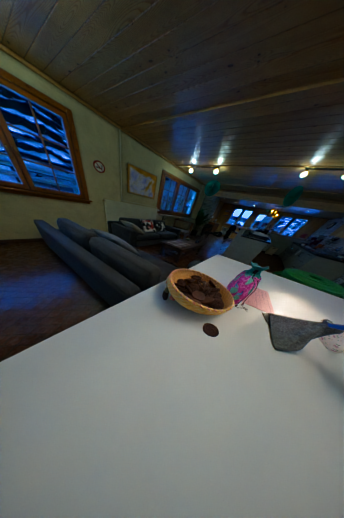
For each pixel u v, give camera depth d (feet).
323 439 0.921
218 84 3.370
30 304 3.439
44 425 0.750
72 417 0.795
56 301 3.689
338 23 2.044
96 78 3.966
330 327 1.313
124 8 2.376
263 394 1.099
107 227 9.288
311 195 10.601
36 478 0.613
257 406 1.018
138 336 1.353
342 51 2.331
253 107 3.747
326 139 4.429
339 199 10.130
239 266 4.174
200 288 2.136
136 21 2.515
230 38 2.472
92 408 0.844
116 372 1.040
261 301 2.456
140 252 5.634
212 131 5.278
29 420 0.755
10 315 3.069
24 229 6.287
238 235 10.098
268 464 0.778
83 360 1.070
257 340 1.607
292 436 0.905
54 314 3.312
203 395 1.015
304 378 1.291
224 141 5.782
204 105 4.107
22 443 0.686
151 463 0.706
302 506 0.678
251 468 0.753
